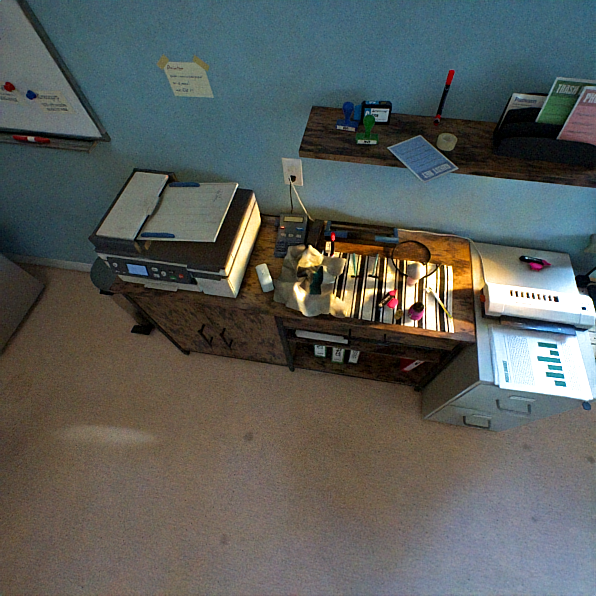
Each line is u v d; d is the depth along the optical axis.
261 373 1.814
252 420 1.694
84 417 1.709
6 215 1.759
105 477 1.574
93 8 0.856
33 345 1.906
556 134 0.816
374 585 1.371
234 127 1.087
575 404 1.108
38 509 1.514
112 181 1.403
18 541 1.456
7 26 0.916
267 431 1.668
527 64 0.806
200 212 1.074
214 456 1.614
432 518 1.483
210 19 0.834
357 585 1.372
